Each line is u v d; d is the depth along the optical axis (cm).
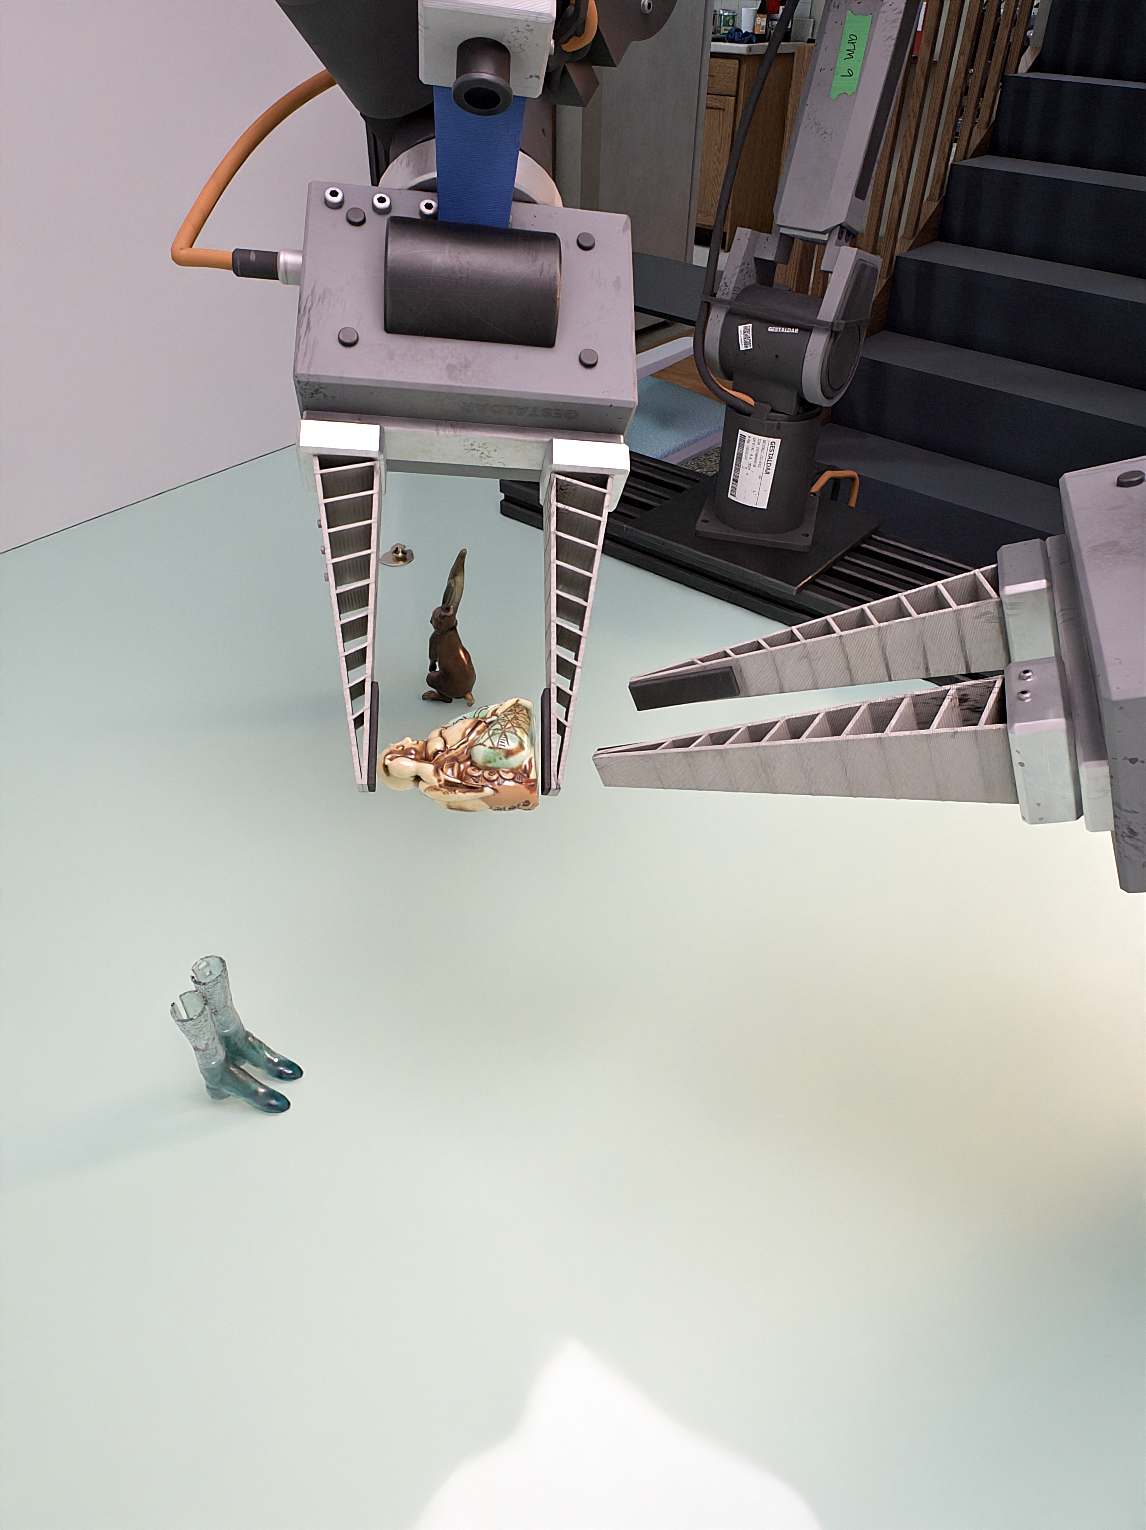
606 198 332.9
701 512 68.3
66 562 69.5
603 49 34.1
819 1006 41.1
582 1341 30.8
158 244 69.8
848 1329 31.2
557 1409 29.3
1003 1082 38.4
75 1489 27.3
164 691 57.5
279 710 56.3
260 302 78.3
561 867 47.1
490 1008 40.7
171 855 47.1
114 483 75.0
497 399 29.8
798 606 63.9
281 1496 27.4
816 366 57.0
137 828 48.5
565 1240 33.3
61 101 60.9
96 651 60.7
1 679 58.2
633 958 42.9
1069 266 248.1
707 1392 29.7
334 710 56.4
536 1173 35.1
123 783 51.1
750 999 41.3
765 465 62.8
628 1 33.7
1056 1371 30.3
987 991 41.8
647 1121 36.8
